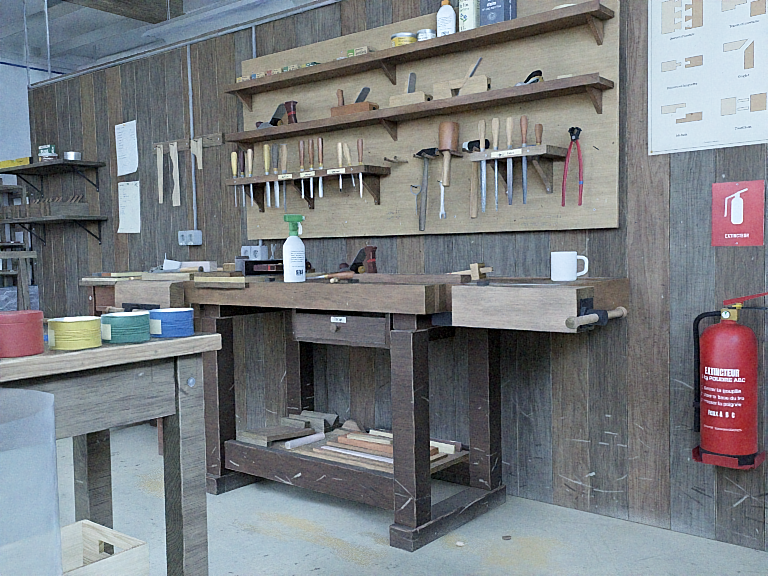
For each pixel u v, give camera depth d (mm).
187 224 4190
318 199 3509
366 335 2597
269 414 3864
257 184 3610
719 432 2341
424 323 2496
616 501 2739
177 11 6216
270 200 3710
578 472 2824
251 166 3558
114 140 4575
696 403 2444
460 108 2929
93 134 4711
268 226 3729
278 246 3751
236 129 3892
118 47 7685
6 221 4899
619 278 2552
